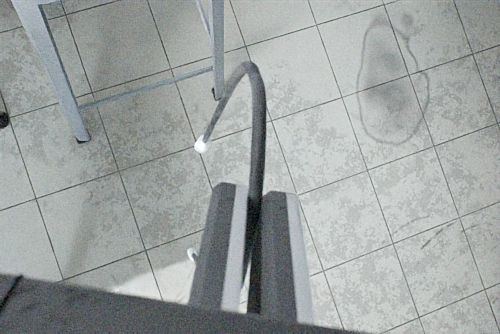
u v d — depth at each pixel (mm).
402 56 1308
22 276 66
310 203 1242
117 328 61
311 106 1261
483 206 1311
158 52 1214
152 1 1221
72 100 887
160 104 1205
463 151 1314
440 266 1280
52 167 1157
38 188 1149
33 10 581
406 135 1293
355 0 1301
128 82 1198
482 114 1330
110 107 1187
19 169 1146
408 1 1323
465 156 1314
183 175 1201
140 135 1193
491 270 1301
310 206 1241
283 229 110
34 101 1162
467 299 1285
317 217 1242
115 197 1173
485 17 1353
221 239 102
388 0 1314
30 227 1140
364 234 1257
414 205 1282
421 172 1292
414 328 1258
